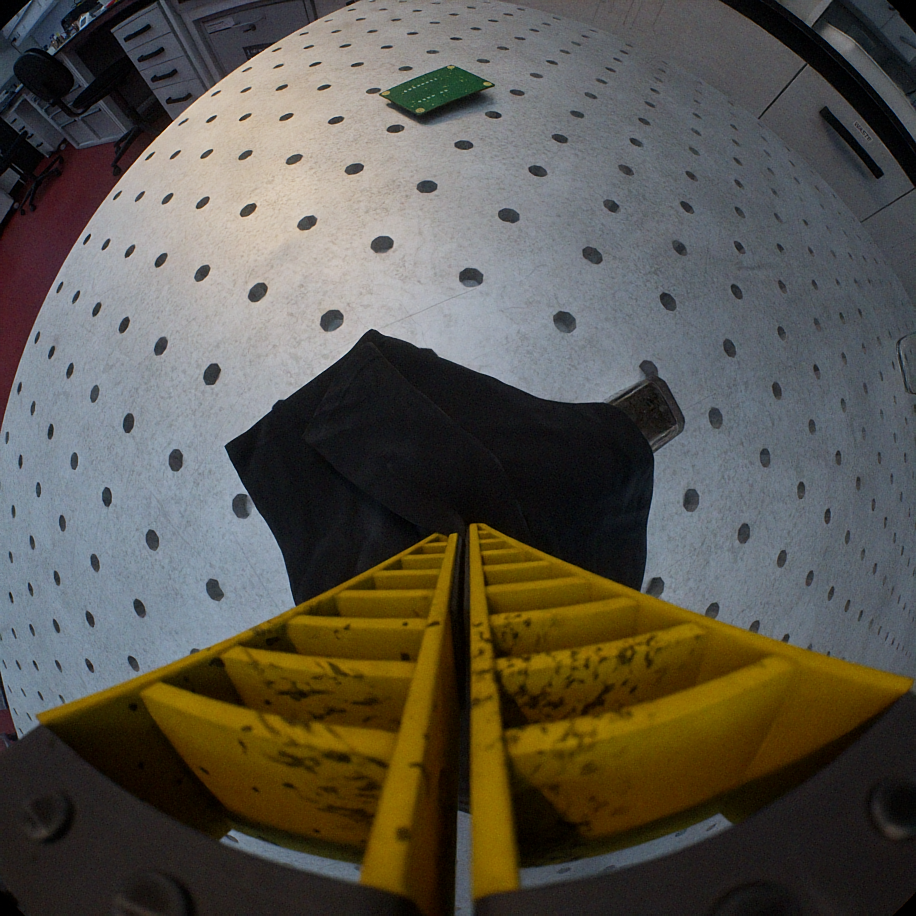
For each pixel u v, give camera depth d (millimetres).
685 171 169
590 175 163
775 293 166
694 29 200
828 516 163
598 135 166
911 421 178
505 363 153
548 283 156
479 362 152
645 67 182
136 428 142
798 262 172
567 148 163
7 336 777
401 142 158
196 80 559
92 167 853
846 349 171
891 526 167
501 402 124
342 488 139
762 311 164
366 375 128
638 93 175
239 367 147
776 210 175
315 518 137
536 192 159
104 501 140
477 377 134
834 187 306
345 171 157
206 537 142
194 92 625
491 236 156
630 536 130
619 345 156
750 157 179
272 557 143
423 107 151
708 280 162
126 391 142
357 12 173
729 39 177
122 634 134
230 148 154
